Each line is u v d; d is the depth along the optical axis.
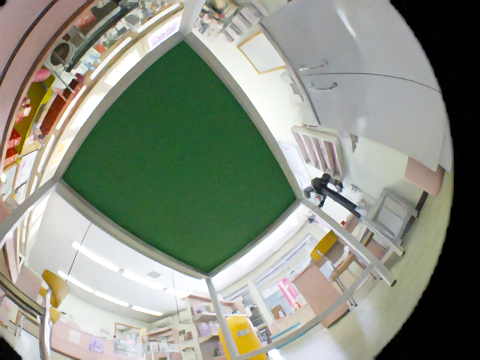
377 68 0.165
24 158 0.915
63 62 0.460
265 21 0.396
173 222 0.782
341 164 1.118
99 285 3.116
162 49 0.465
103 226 0.682
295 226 3.674
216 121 0.645
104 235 2.569
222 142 0.684
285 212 0.930
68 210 2.238
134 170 0.647
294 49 0.420
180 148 0.656
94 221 0.663
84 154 0.571
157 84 0.544
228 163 0.726
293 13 0.271
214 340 1.333
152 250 0.785
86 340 1.399
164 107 0.583
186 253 0.886
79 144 0.524
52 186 0.496
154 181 0.684
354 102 0.351
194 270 0.927
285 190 0.873
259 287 3.450
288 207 0.937
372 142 0.640
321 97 0.504
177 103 0.588
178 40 0.462
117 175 0.638
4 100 0.208
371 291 0.405
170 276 3.344
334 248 1.166
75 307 2.860
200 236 0.854
